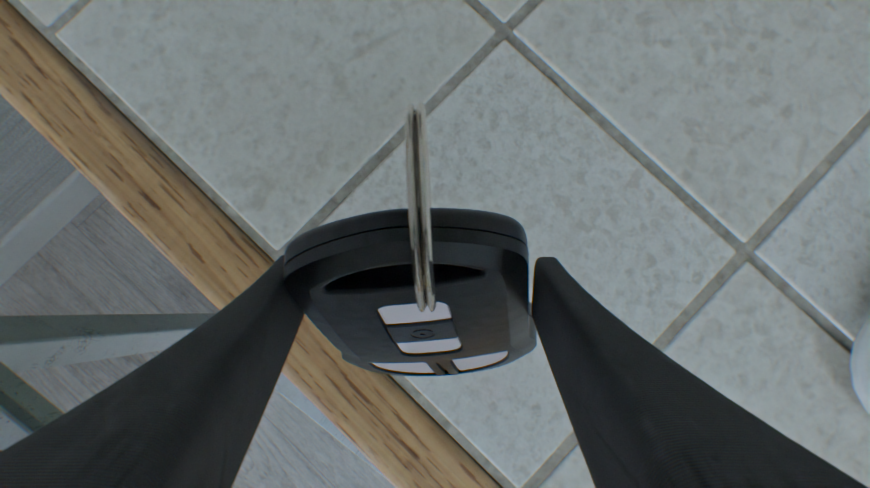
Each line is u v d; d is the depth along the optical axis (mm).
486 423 187
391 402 186
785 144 197
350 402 186
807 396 189
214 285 189
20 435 347
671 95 198
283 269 92
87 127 194
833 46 200
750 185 195
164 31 199
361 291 86
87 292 1081
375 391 187
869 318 176
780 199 195
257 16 200
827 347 190
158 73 197
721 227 195
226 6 200
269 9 200
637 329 190
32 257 1087
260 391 75
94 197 1095
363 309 90
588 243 193
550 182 195
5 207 953
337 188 194
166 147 196
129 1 200
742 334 190
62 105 195
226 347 67
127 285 1083
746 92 198
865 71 200
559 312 82
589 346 69
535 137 196
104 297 1081
